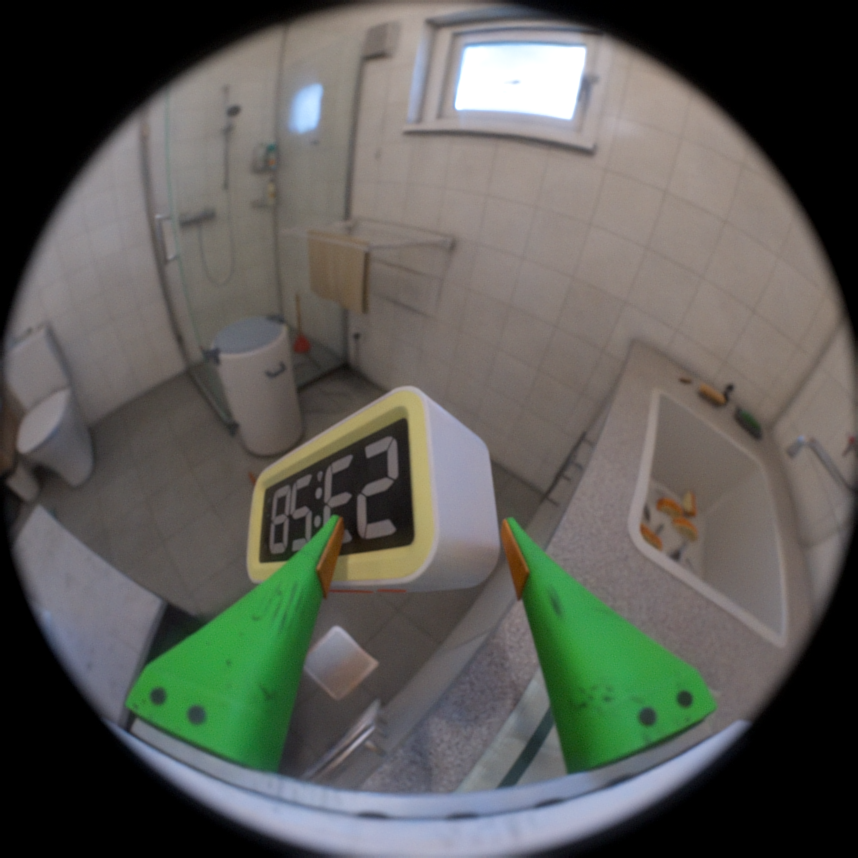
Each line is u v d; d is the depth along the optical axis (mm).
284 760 544
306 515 148
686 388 685
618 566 299
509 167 808
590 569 295
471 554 104
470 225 1031
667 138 448
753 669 175
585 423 1163
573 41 413
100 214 772
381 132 968
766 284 478
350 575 109
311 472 158
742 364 642
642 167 556
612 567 297
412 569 93
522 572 91
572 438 1238
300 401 1746
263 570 153
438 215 1083
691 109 337
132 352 1395
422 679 567
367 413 137
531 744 162
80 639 178
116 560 845
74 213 630
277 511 170
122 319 1233
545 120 695
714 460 584
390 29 554
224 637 54
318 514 141
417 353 1577
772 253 419
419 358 1586
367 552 113
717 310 634
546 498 661
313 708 706
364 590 130
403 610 1019
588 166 656
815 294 362
